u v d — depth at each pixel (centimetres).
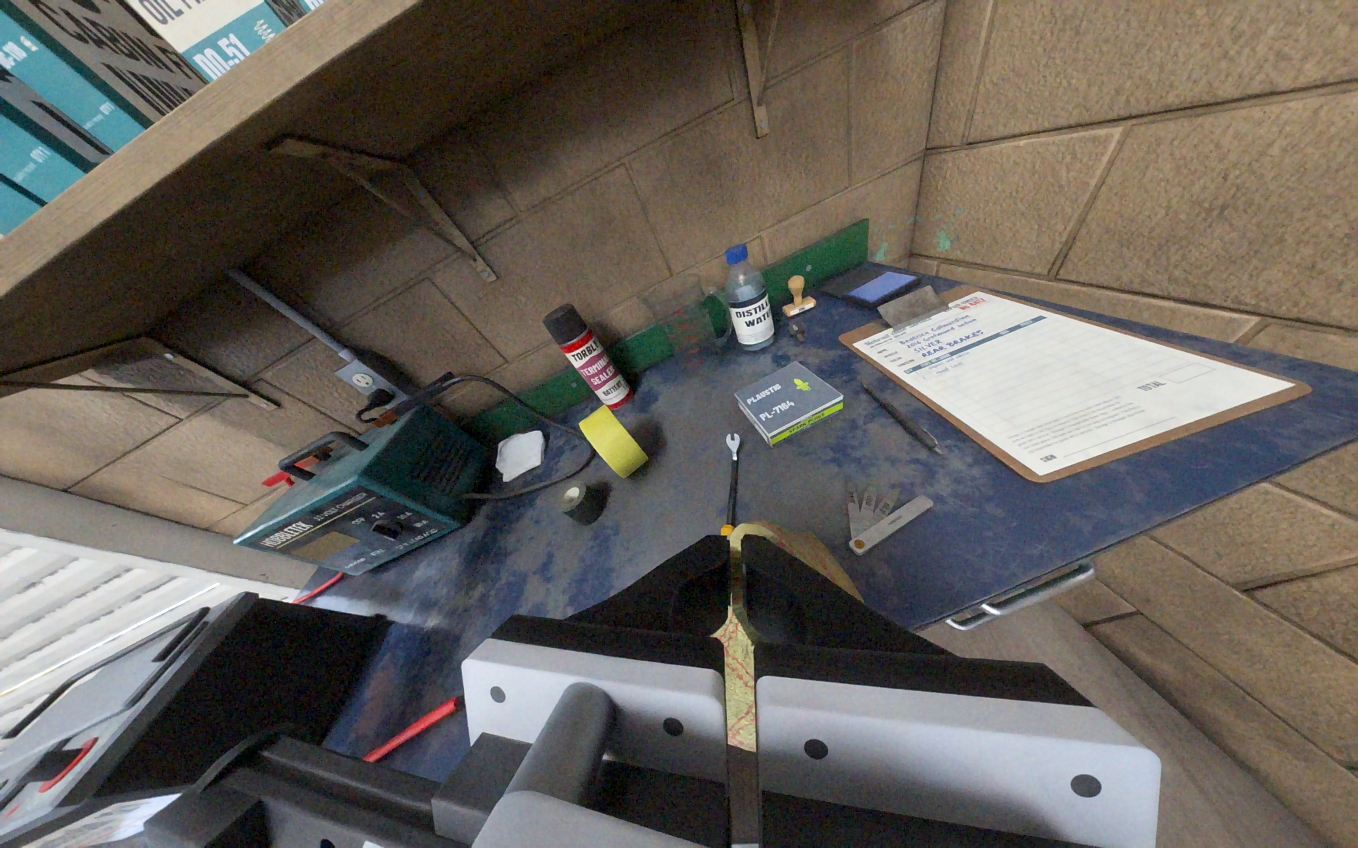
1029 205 42.6
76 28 18.8
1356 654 32.1
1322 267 25.3
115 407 46.6
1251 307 29.4
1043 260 44.0
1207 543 40.2
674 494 38.1
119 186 20.3
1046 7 32.8
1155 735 52.8
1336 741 36.3
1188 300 33.0
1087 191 36.6
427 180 39.7
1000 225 47.1
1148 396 24.4
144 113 20.3
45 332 28.9
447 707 27.7
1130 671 58.7
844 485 30.2
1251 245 27.9
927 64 44.6
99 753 21.8
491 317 53.1
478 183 41.3
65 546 51.4
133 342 41.4
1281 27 22.6
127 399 46.3
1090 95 32.9
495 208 43.5
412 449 47.1
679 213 50.1
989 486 24.9
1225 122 26.4
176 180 21.3
